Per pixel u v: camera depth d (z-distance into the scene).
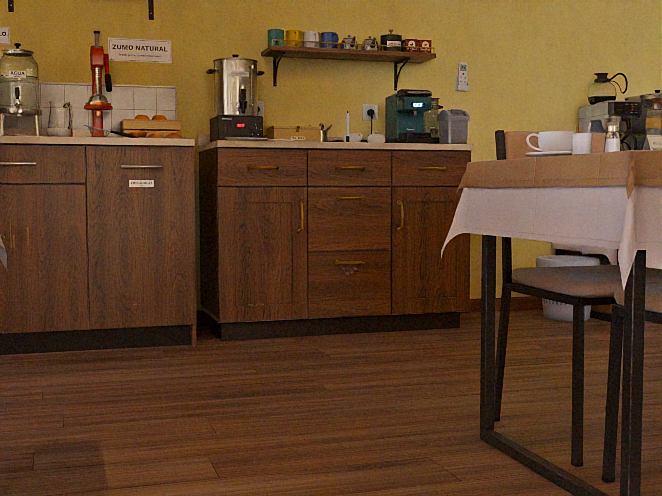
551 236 1.911
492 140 4.824
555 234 1.894
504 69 4.816
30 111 3.872
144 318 3.699
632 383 1.721
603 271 2.342
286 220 3.936
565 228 1.861
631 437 1.729
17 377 3.177
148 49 4.234
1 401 2.814
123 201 3.640
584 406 2.734
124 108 4.215
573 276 2.207
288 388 2.994
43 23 4.087
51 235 3.563
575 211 1.836
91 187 3.597
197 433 2.438
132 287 3.675
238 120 4.111
